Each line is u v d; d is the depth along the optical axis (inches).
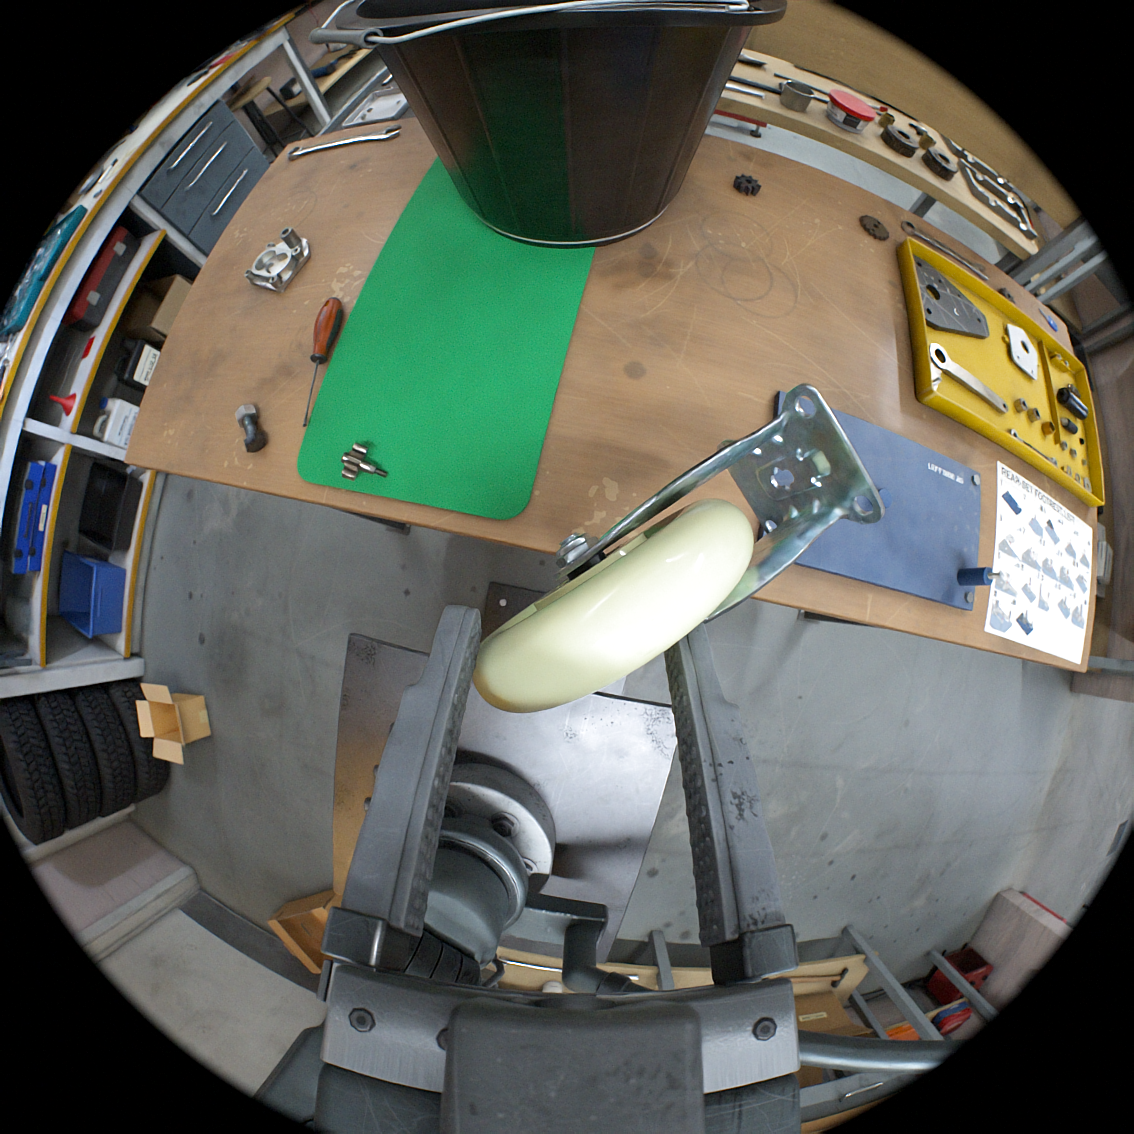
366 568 50.01
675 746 14.56
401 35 4.12
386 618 49.58
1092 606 12.58
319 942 46.89
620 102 6.86
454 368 14.07
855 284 13.98
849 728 46.81
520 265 14.26
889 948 43.44
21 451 31.38
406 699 4.20
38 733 25.35
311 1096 2.74
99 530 47.92
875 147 14.56
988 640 12.92
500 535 13.83
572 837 14.47
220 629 50.38
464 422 13.93
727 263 14.17
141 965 24.11
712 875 3.01
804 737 47.02
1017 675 45.69
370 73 58.59
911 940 43.24
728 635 48.14
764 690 47.59
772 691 47.55
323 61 48.60
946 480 12.92
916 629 13.13
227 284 15.13
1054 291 34.83
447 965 6.64
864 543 12.93
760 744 47.21
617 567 4.69
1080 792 42.41
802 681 47.46
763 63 14.89
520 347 14.03
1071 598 12.70
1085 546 12.78
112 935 23.94
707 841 3.27
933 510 12.88
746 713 47.51
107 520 47.91
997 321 13.56
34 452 31.11
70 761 29.01
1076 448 12.99
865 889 44.87
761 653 47.87
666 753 14.56
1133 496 33.09
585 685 4.60
